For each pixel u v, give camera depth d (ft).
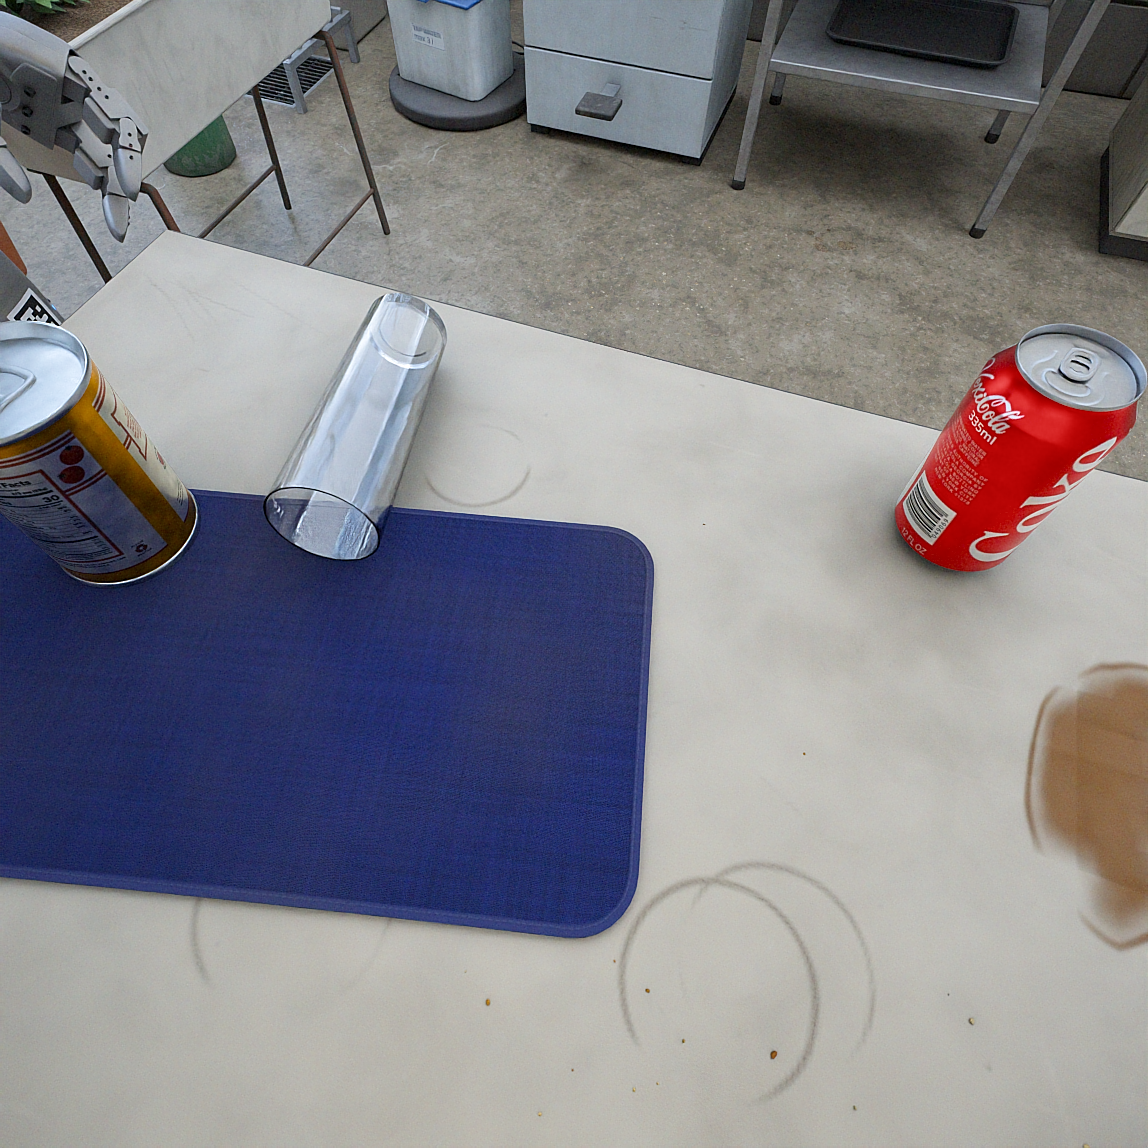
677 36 5.286
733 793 1.082
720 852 1.038
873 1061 0.913
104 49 3.176
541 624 1.216
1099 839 1.051
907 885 1.018
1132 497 1.373
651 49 5.411
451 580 1.260
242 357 1.560
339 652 1.188
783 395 1.510
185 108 3.672
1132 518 1.348
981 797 1.082
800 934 0.985
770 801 1.076
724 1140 0.872
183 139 3.724
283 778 1.080
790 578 1.278
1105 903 1.007
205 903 1.002
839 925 0.991
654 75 5.542
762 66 5.126
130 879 1.008
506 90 6.301
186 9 3.490
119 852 1.027
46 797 1.066
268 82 6.692
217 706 1.139
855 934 0.986
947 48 5.119
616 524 1.337
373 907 0.990
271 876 1.010
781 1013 0.938
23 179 1.776
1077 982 0.960
